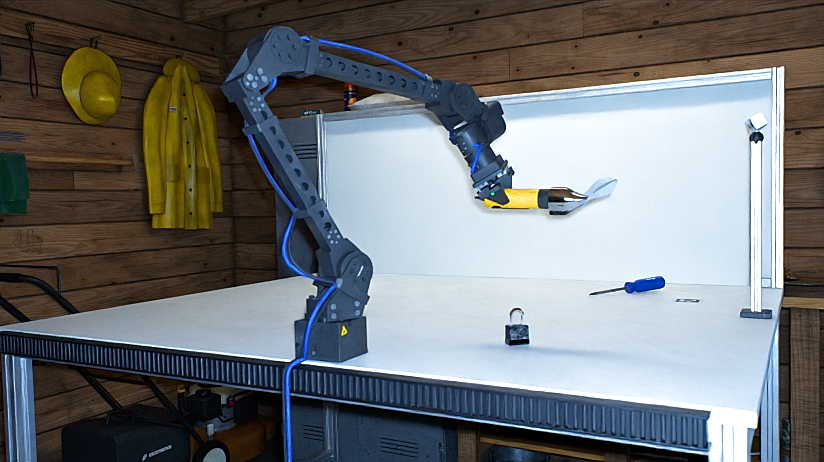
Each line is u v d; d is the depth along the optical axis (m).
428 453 2.773
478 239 2.451
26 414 1.665
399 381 1.080
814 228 2.480
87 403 3.040
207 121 3.520
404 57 3.233
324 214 1.207
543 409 0.971
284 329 1.520
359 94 3.363
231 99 1.138
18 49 2.770
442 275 2.528
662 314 1.596
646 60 2.719
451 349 1.275
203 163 3.514
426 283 2.300
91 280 3.052
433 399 1.055
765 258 2.021
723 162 2.060
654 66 2.707
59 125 2.920
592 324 1.491
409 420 2.807
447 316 1.637
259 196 3.701
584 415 0.946
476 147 1.406
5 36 2.726
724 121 2.052
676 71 2.670
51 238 2.891
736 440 0.891
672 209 2.135
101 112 2.968
